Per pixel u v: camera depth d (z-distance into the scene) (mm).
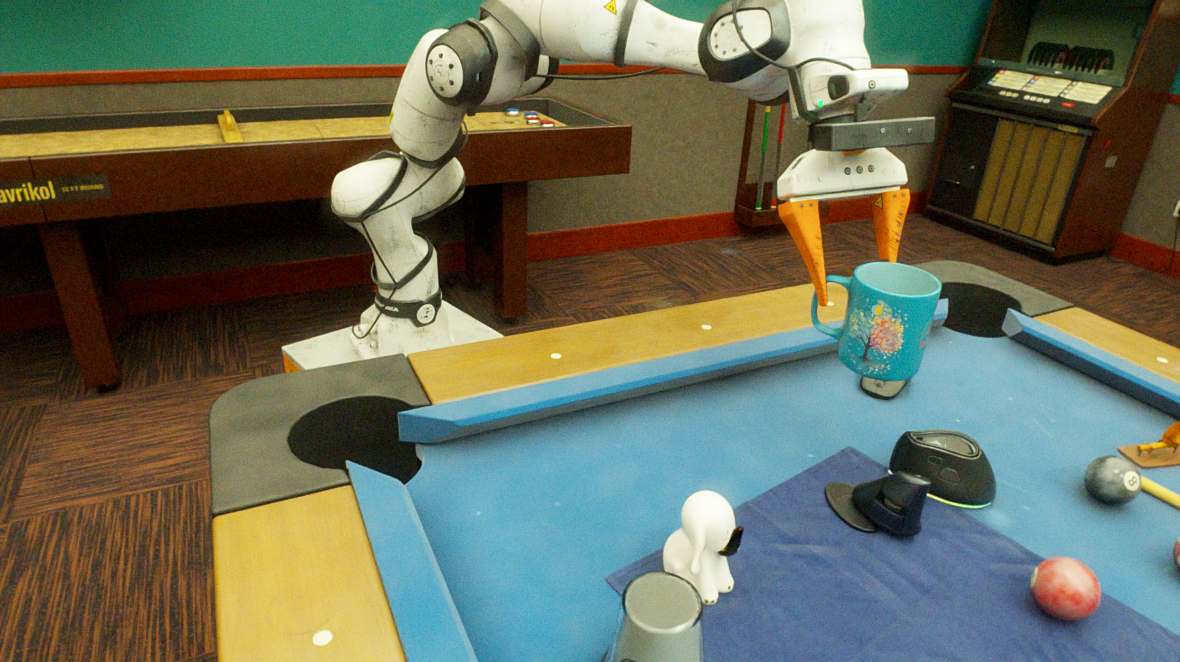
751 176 3934
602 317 2981
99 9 2353
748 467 837
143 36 2443
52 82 2371
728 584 654
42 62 2341
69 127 2351
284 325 2774
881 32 3927
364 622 558
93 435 2070
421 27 2850
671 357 985
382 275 1281
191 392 2309
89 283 2093
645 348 1004
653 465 832
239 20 2556
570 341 1012
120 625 1478
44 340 2569
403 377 896
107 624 1478
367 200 1152
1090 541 744
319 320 2828
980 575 692
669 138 3594
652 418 922
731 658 594
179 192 2017
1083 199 3681
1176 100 3658
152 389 2313
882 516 727
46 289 2625
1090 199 3713
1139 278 3762
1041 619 643
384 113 2804
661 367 958
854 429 920
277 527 648
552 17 885
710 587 640
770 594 659
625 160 2639
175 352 2540
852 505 770
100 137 2235
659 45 929
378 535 647
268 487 694
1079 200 3668
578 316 2978
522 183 2600
